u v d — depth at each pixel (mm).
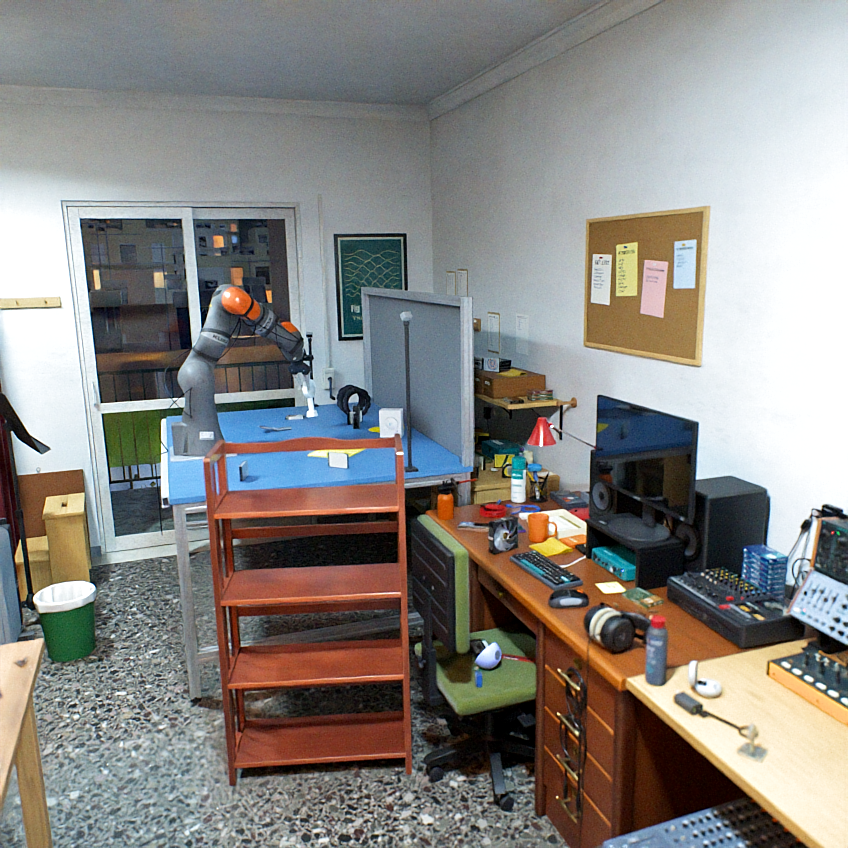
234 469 3507
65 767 2888
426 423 4074
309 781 2778
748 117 2500
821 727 1779
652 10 2904
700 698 1903
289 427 4330
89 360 4774
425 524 2685
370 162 5085
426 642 2665
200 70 4028
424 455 3688
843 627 1975
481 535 3058
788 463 2470
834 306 2252
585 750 2249
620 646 2108
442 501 3234
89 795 2732
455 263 4962
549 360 3898
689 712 1836
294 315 5183
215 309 3748
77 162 4523
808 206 2308
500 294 4370
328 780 2781
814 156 2272
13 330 4580
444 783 2752
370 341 5051
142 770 2860
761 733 1760
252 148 4826
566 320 3703
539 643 2457
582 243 3508
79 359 4737
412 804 2650
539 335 3974
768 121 2424
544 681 2479
